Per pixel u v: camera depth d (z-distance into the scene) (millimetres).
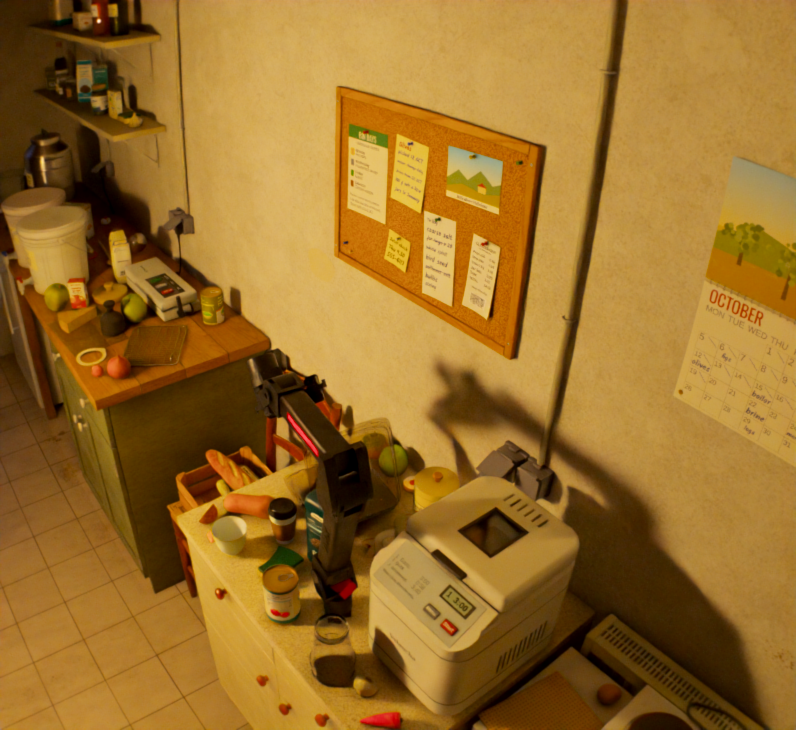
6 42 3064
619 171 1121
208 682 2202
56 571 2538
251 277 2308
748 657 1188
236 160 2148
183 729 2041
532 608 1229
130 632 2341
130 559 2632
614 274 1198
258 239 2188
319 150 1777
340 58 1591
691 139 997
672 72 981
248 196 2155
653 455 1249
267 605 1414
